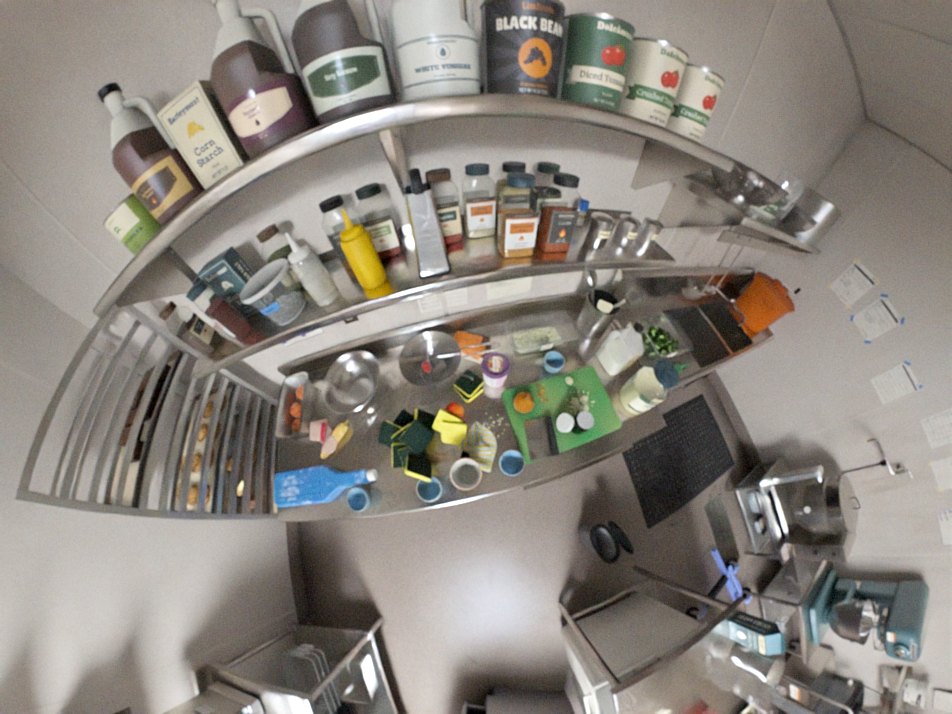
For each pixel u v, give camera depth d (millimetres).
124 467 209
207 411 686
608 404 836
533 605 1095
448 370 899
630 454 1544
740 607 330
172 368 442
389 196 501
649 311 1138
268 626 675
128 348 404
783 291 735
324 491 682
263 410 946
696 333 1214
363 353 926
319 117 204
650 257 547
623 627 717
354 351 924
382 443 786
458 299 935
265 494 799
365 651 780
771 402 1088
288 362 949
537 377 928
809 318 667
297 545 1281
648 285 988
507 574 1224
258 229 423
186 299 449
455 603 1133
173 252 313
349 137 198
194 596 395
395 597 1150
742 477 1258
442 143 408
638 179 512
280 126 179
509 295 982
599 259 529
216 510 492
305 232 498
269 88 123
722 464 1357
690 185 445
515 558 1277
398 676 820
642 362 935
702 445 1478
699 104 183
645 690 274
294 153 185
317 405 916
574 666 665
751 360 1263
